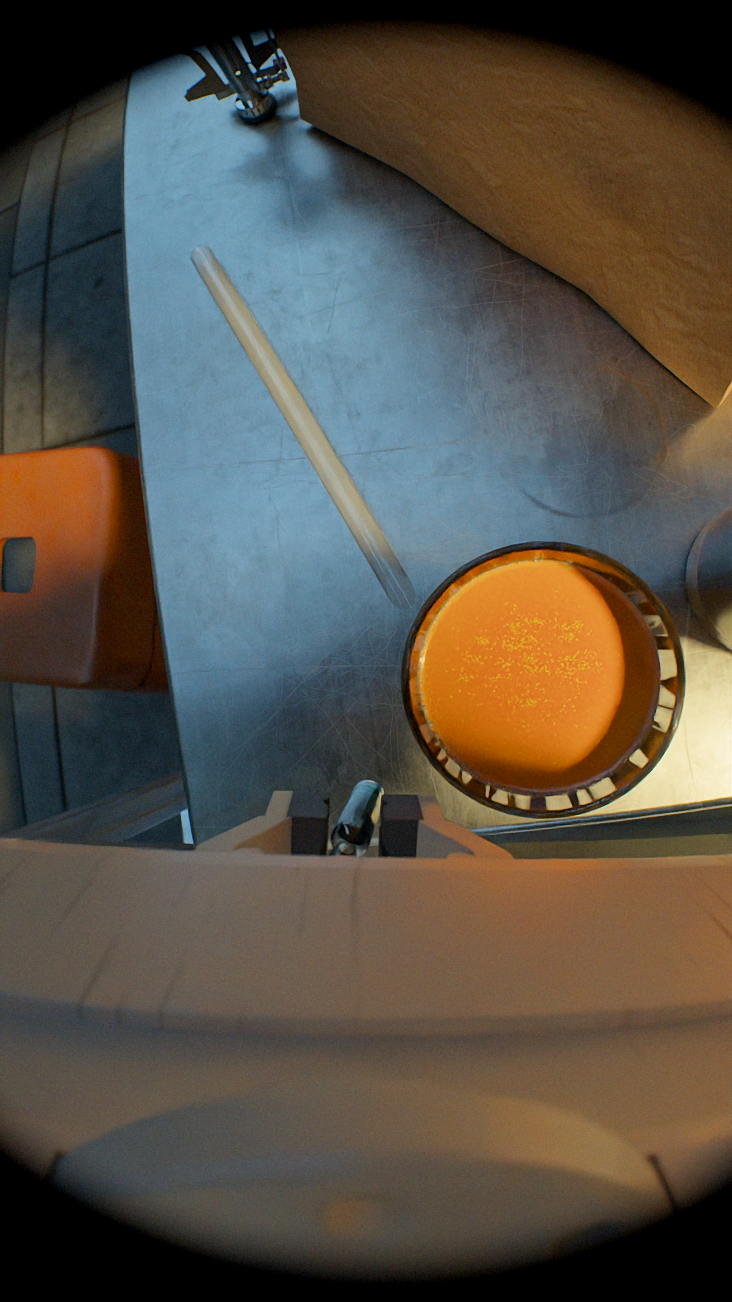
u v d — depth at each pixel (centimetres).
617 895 8.5
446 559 23.5
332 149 24.6
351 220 24.4
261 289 25.3
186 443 26.1
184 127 26.5
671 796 21.6
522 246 22.0
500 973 6.7
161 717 88.3
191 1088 5.1
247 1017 5.8
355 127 22.6
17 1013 5.7
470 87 15.7
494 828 23.2
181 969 6.4
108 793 90.6
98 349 91.2
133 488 54.9
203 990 6.1
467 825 23.4
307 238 24.9
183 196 26.4
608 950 7.2
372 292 24.2
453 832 12.1
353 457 24.4
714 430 21.2
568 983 6.6
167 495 26.4
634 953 7.1
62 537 53.8
